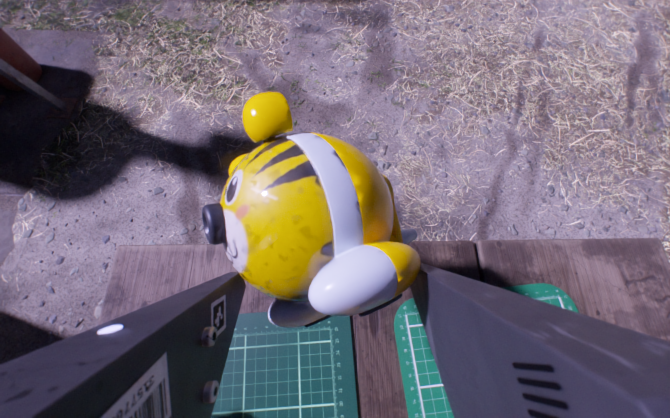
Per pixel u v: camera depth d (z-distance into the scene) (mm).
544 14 1477
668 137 1217
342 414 226
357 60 1399
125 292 264
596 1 1501
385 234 114
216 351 91
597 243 270
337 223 95
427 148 1224
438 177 1177
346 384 233
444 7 1510
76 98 1340
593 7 1487
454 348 82
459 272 264
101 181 1204
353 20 1492
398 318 249
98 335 58
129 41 1474
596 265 263
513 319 58
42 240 1121
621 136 1224
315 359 239
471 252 270
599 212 1112
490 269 264
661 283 257
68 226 1139
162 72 1400
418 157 1210
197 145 1254
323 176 97
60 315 1025
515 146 1218
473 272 263
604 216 1106
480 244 272
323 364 238
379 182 114
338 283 83
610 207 1118
